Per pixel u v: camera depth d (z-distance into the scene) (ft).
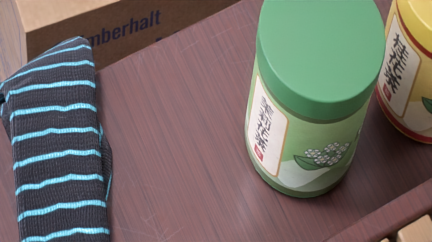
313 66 2.390
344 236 2.432
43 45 3.315
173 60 2.768
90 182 2.560
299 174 2.560
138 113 2.701
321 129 2.436
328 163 2.540
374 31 2.438
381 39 2.431
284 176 2.581
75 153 2.585
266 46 2.401
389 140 2.724
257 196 2.636
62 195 2.546
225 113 2.719
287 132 2.472
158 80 2.742
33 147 2.587
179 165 2.653
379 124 2.740
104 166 2.609
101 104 2.703
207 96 2.735
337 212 2.636
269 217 2.617
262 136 2.551
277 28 2.422
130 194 2.613
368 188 2.667
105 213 2.555
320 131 2.441
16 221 2.563
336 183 2.635
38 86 2.653
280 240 2.595
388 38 2.631
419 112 2.641
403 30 2.541
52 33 3.295
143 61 2.760
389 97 2.689
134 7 3.365
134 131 2.680
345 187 2.664
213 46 2.794
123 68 2.748
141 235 2.574
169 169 2.647
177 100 2.724
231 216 2.610
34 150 2.584
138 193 2.616
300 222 2.618
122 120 2.690
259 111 2.520
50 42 3.319
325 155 2.511
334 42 2.419
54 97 2.640
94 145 2.600
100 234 2.533
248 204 2.626
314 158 2.513
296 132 2.458
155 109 2.709
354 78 2.386
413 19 2.480
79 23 3.313
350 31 2.433
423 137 2.697
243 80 2.761
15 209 2.575
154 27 3.470
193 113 2.713
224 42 2.801
